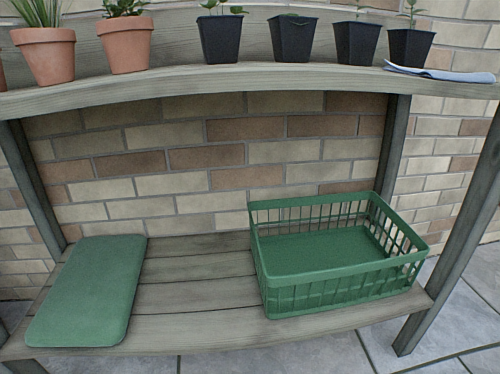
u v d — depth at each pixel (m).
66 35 0.432
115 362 0.747
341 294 0.637
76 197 0.761
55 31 0.411
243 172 0.800
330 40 0.622
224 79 0.282
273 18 0.481
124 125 0.686
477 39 0.674
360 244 0.802
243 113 0.718
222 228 0.888
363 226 0.858
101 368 0.724
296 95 0.709
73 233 0.820
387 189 0.833
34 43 0.404
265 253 0.786
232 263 0.757
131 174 0.757
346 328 0.562
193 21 0.564
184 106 0.684
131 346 0.517
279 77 0.288
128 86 0.270
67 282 0.627
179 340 0.539
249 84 0.288
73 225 0.806
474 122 0.818
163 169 0.760
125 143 0.710
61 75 0.459
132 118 0.678
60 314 0.535
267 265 0.742
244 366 0.757
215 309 0.617
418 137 0.823
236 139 0.749
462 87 0.317
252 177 0.812
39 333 0.488
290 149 0.784
